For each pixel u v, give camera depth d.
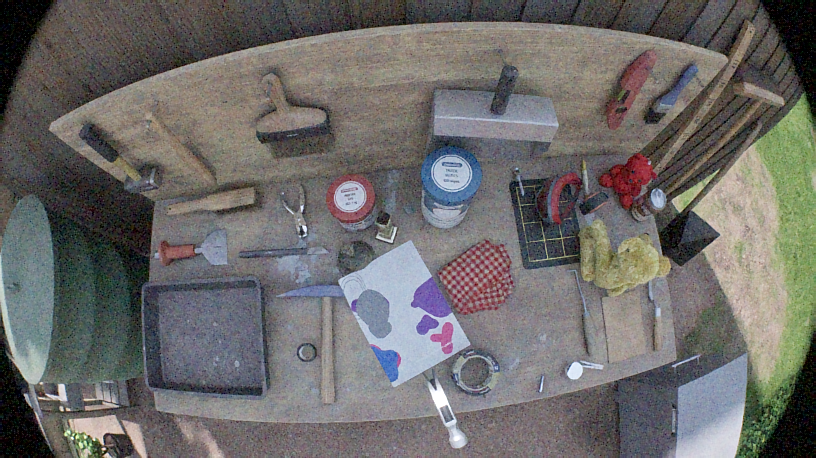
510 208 0.964
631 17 0.569
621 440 1.454
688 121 0.825
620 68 0.609
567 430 1.570
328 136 0.720
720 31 0.537
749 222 1.839
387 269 0.925
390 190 0.982
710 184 1.278
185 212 0.915
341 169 0.962
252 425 1.602
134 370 1.021
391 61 0.582
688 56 0.544
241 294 0.909
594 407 1.596
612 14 0.573
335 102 0.677
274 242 0.949
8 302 0.563
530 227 0.946
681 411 1.043
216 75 0.542
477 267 0.903
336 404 0.836
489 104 0.647
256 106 0.649
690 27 0.559
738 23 0.485
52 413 0.828
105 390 1.504
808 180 1.923
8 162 0.625
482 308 0.886
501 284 0.898
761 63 0.592
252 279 0.853
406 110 0.731
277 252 0.925
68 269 0.686
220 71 0.535
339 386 0.848
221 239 0.947
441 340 0.874
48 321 0.570
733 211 1.863
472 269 0.901
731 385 1.046
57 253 0.648
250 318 0.892
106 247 0.946
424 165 0.766
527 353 0.861
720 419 1.006
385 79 0.628
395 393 0.842
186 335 0.878
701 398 1.049
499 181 0.985
